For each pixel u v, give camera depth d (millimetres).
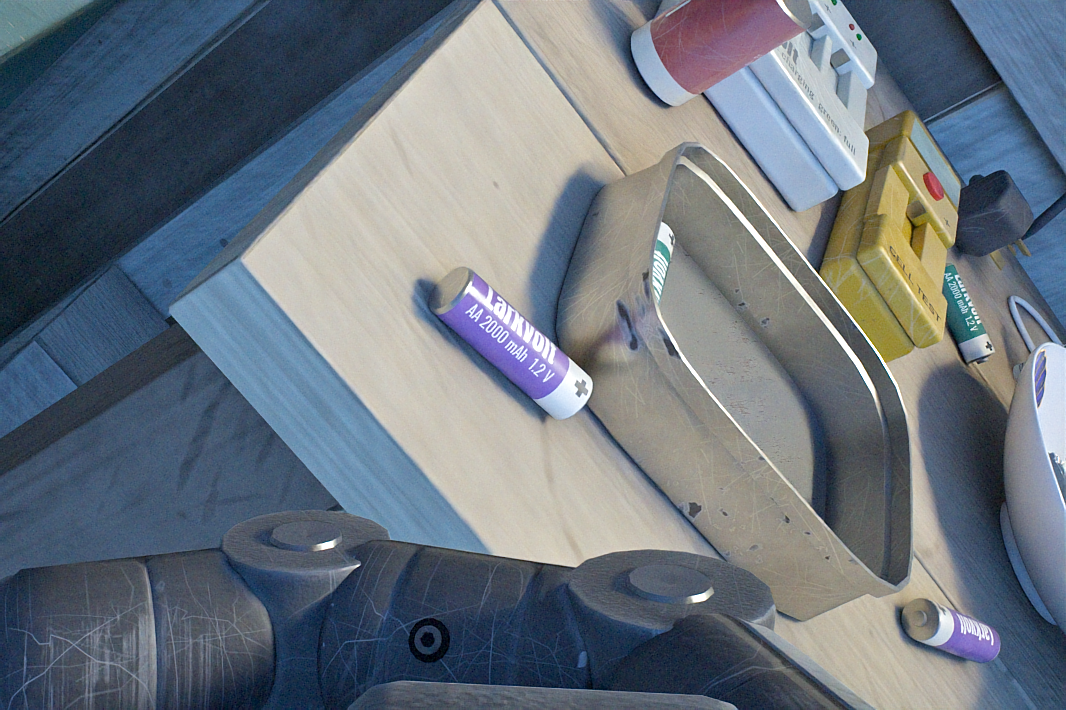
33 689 102
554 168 411
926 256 574
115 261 994
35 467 405
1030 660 531
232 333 298
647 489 369
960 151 794
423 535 312
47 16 626
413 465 301
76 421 398
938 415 577
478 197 369
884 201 563
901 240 542
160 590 107
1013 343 717
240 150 991
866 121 692
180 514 392
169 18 948
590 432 360
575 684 101
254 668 108
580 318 362
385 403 301
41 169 1073
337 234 314
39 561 431
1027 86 737
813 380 466
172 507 391
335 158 328
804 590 383
